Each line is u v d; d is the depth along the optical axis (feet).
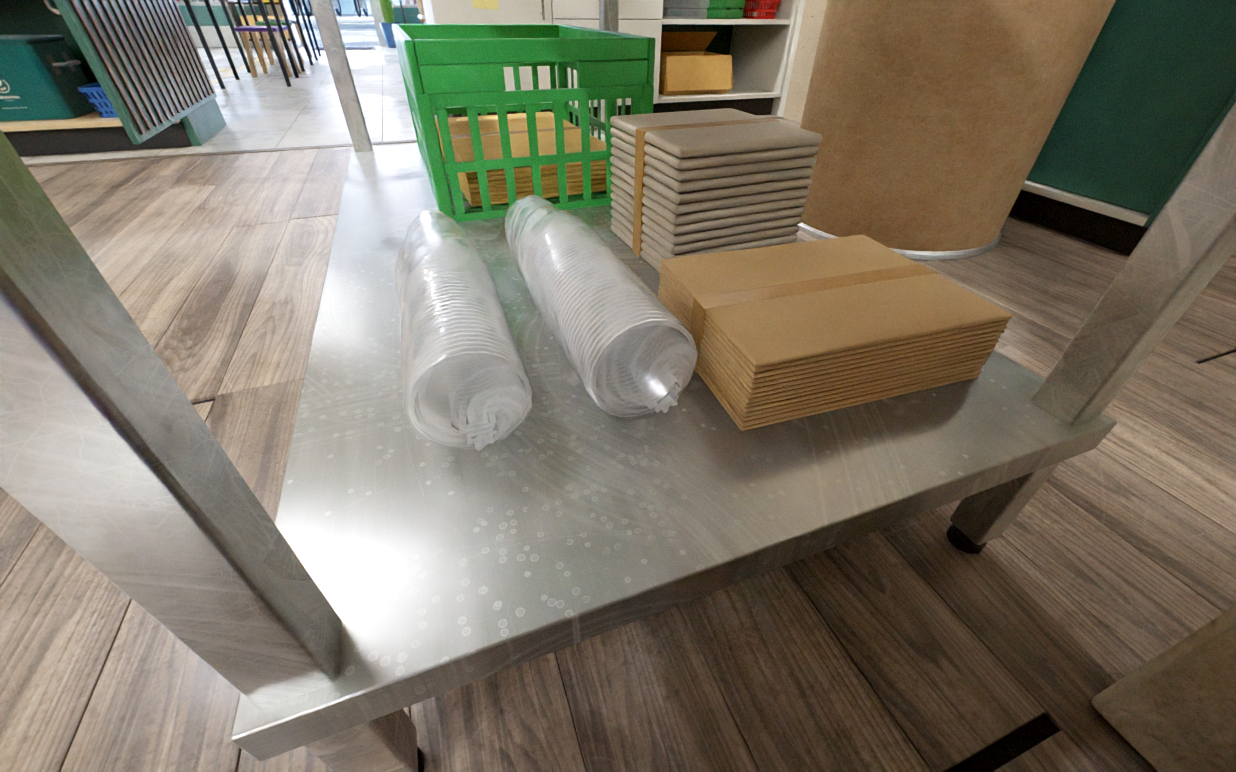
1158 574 1.754
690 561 1.038
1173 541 1.863
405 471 1.225
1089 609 1.648
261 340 2.866
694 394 1.479
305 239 4.059
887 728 1.370
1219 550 1.835
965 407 1.447
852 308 1.438
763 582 1.710
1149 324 1.186
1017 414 1.425
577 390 1.487
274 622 0.705
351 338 1.697
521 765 1.294
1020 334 3.024
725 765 1.299
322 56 16.217
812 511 1.144
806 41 7.776
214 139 6.799
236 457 2.140
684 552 1.055
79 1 4.453
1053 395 1.410
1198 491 2.056
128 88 4.887
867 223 3.891
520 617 0.940
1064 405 1.389
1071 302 3.359
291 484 1.188
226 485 0.634
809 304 1.453
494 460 1.258
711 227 1.975
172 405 0.559
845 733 1.359
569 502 1.156
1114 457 2.206
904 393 1.485
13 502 1.937
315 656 0.793
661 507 1.148
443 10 6.217
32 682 1.434
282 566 0.739
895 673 1.483
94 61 4.484
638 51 2.435
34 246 0.418
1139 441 2.290
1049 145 4.308
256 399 2.448
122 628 1.559
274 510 1.923
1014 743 1.360
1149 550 1.831
